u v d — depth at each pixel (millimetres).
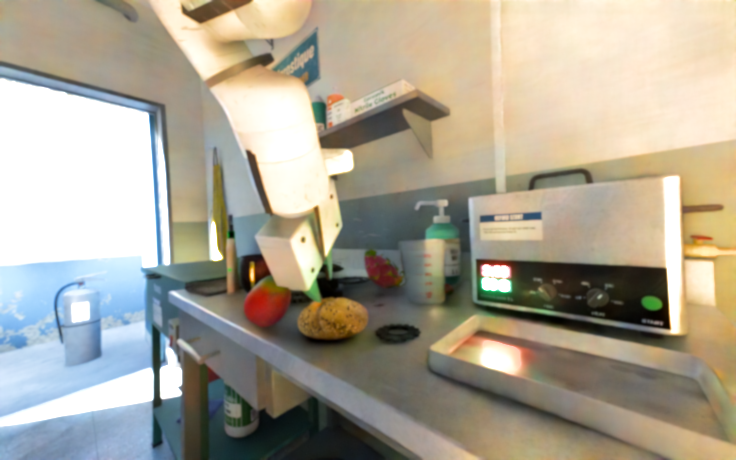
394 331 431
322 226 322
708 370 258
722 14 504
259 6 167
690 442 183
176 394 1868
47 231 3032
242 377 520
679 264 348
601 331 401
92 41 1951
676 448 187
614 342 316
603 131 606
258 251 1769
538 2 682
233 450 1116
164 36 2229
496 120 742
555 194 424
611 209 382
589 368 294
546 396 231
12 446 1533
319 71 1270
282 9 175
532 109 695
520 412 236
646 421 195
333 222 354
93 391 1993
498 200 482
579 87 632
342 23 1158
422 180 923
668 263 350
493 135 761
